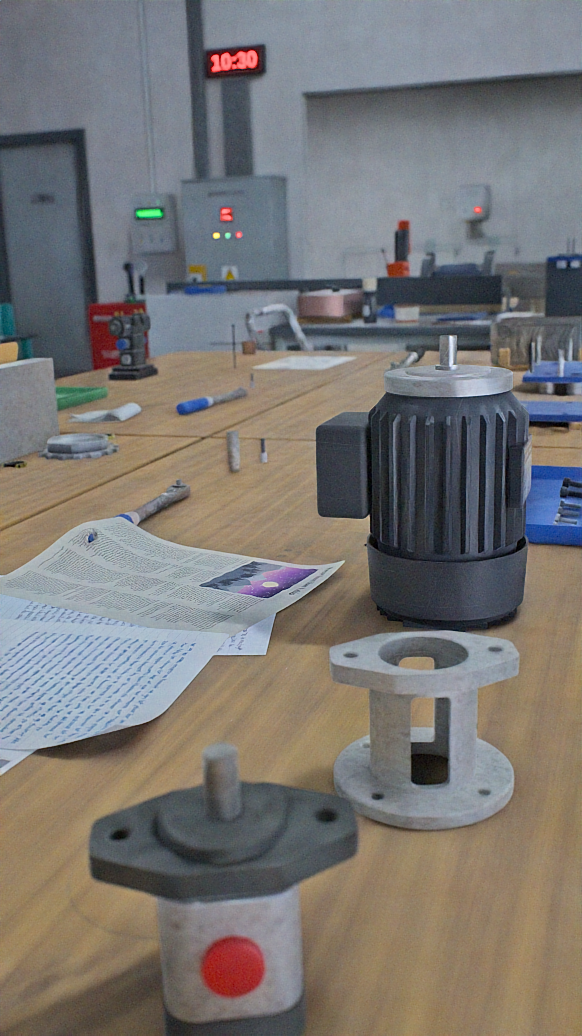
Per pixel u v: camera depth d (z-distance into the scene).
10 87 8.117
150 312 5.368
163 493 1.256
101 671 0.761
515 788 0.581
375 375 2.526
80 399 2.172
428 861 0.514
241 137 7.556
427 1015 0.411
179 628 0.843
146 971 0.441
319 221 11.209
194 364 2.922
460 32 6.956
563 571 0.964
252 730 0.662
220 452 1.602
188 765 0.619
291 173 7.576
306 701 0.702
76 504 1.291
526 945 0.450
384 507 0.824
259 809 0.399
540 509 1.177
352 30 7.177
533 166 10.363
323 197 11.127
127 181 8.006
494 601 0.815
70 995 0.429
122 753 0.637
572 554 1.016
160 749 0.640
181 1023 0.382
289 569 0.993
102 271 8.275
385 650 0.587
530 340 2.506
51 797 0.587
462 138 10.511
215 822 0.391
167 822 0.392
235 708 0.695
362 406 2.029
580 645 0.785
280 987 0.382
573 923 0.464
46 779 0.608
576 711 0.674
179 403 1.978
